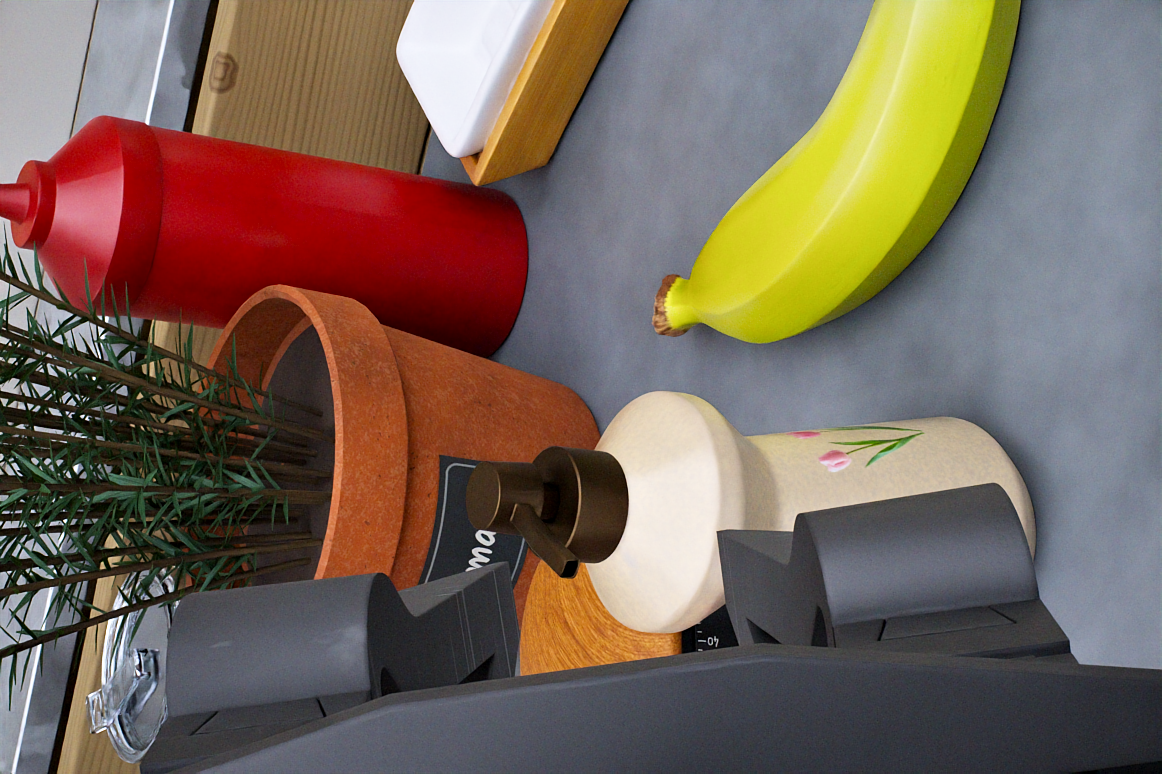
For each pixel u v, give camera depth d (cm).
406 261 85.1
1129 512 58.1
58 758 110.9
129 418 74.4
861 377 68.7
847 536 19.0
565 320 85.3
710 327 76.4
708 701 14.8
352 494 72.1
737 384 74.6
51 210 79.2
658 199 80.3
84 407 73.6
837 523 19.2
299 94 93.9
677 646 66.2
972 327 64.4
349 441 72.2
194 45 99.0
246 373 83.8
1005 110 64.2
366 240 84.1
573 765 14.9
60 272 80.4
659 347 79.1
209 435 76.2
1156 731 14.8
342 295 84.2
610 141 83.8
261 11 91.9
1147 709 14.8
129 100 101.3
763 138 74.9
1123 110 60.0
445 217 86.5
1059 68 62.4
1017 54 64.1
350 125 95.6
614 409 81.4
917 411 66.2
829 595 18.8
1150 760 14.9
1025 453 61.9
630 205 82.0
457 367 78.7
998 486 19.4
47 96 107.3
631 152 82.4
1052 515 60.6
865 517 19.2
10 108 106.5
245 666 19.0
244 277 81.8
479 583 24.4
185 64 99.1
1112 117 60.4
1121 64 60.3
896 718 14.8
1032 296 62.3
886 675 14.8
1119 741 14.9
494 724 14.9
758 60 75.7
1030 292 62.4
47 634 72.5
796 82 73.6
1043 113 62.8
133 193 78.7
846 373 69.4
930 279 66.3
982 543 18.8
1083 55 61.6
